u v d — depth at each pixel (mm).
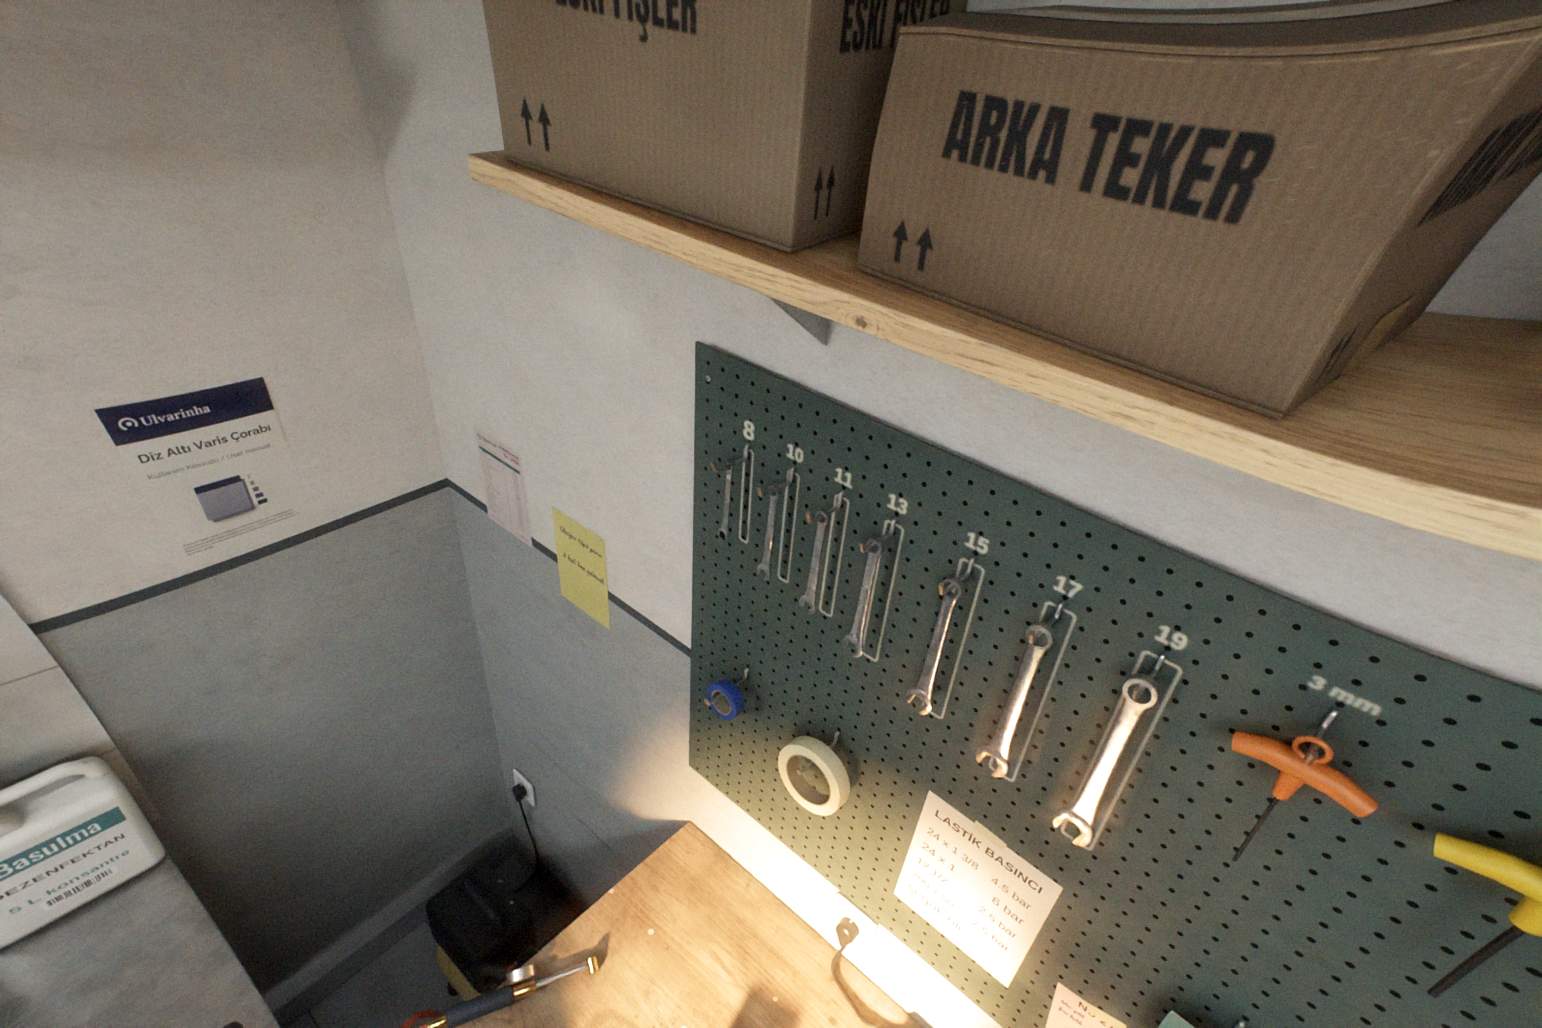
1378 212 390
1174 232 443
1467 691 643
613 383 1230
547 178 743
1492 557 621
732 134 608
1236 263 429
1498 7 388
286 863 1925
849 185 642
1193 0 600
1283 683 721
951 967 1230
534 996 1391
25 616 1355
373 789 2017
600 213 697
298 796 1862
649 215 677
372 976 2272
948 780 1062
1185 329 457
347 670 1804
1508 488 396
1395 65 376
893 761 1121
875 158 557
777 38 555
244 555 1527
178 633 1509
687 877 1575
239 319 1356
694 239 638
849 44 574
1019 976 1131
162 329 1295
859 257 596
